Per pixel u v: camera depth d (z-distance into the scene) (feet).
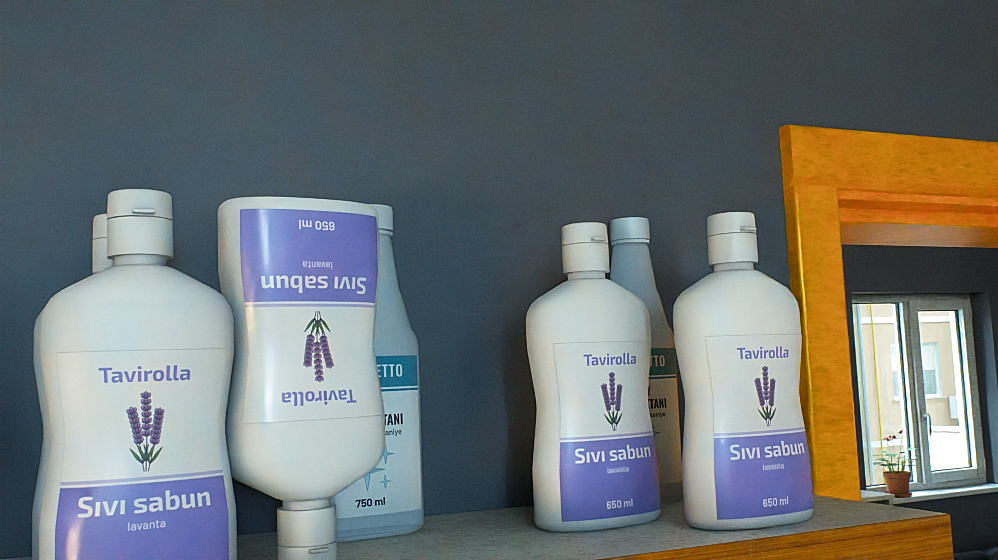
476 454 2.568
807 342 2.992
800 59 3.174
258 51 2.449
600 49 2.864
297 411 1.774
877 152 3.196
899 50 3.361
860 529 2.084
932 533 2.165
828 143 3.114
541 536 2.109
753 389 2.126
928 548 2.155
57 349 1.594
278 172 2.436
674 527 2.157
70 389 1.589
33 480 2.141
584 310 2.193
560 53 2.807
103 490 1.580
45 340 1.608
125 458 1.600
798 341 2.209
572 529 2.135
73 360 1.589
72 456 1.583
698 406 2.130
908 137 3.260
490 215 2.660
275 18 2.477
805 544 2.020
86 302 1.606
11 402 2.140
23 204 2.193
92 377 1.593
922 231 3.708
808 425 2.976
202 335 1.680
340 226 1.857
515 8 2.763
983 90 3.510
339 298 1.845
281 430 1.759
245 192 2.398
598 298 2.217
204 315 1.687
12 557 2.108
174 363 1.646
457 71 2.668
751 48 3.096
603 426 2.184
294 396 1.777
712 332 2.113
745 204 3.018
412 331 2.297
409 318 2.534
